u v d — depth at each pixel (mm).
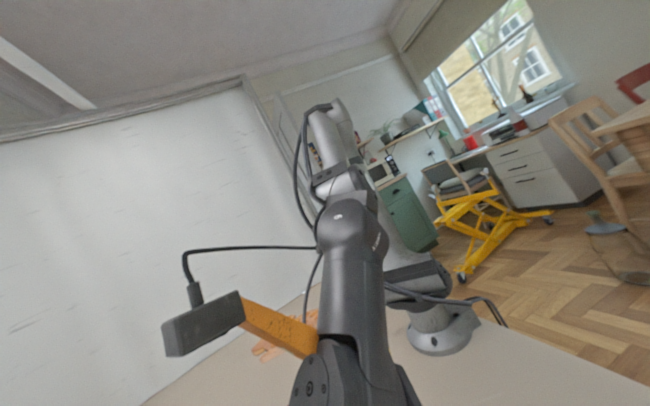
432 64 3071
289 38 2638
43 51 1776
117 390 787
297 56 2931
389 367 185
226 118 1017
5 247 791
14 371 754
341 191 300
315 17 2555
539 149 2056
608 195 1390
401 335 457
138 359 816
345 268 221
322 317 207
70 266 809
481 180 2561
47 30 1681
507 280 1598
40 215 814
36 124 826
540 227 2034
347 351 180
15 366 756
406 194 2566
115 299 824
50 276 796
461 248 2292
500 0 2339
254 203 984
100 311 809
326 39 2968
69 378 776
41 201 823
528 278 1538
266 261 954
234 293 171
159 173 913
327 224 263
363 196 267
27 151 841
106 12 1698
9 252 791
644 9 1857
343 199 275
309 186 320
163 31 1945
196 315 151
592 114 1525
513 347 342
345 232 241
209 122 992
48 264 799
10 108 1805
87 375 782
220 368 719
